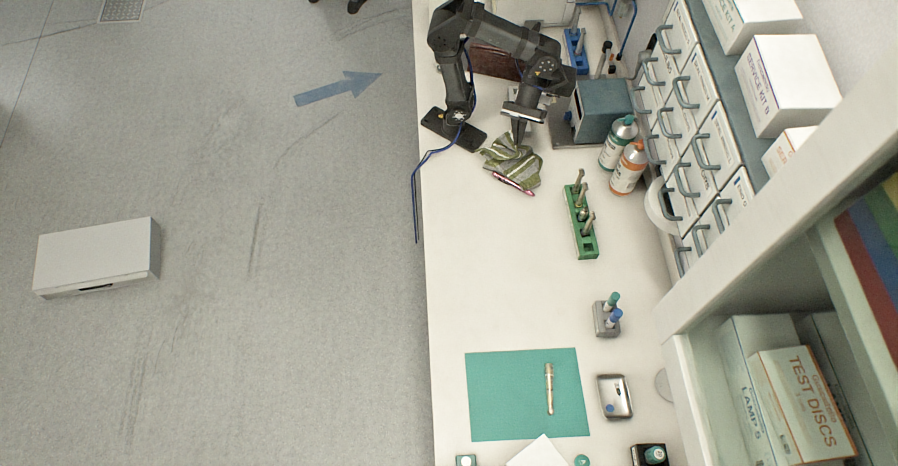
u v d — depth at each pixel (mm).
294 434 2178
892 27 775
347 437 2170
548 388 1333
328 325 2375
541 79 1442
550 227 1549
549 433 1304
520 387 1352
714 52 964
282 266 2501
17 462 2147
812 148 458
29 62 3076
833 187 438
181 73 3024
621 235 1535
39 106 2935
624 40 1689
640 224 1550
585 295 1458
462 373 1372
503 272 1491
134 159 2774
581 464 1257
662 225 1236
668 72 1105
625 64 1746
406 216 2607
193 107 2917
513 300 1455
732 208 903
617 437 1300
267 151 2784
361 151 2776
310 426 2191
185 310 2414
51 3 3283
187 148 2800
